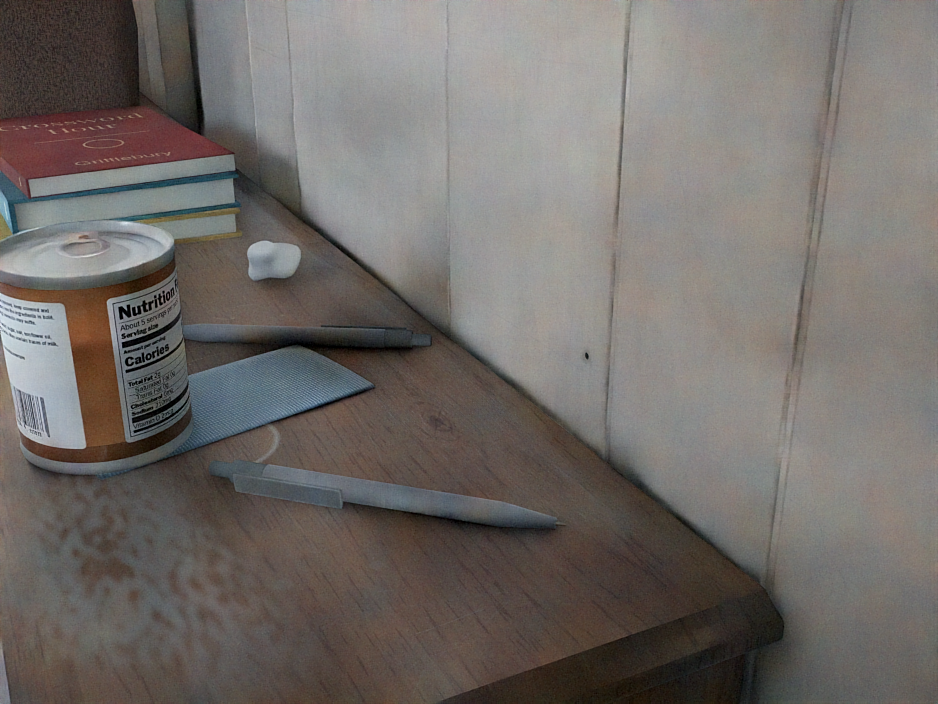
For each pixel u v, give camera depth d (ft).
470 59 1.626
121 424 1.358
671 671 1.085
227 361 1.713
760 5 1.055
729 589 1.157
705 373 1.239
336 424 1.512
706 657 1.102
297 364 1.683
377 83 1.975
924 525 0.986
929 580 0.993
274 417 1.524
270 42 2.520
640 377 1.362
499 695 1.018
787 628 1.189
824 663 1.145
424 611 1.122
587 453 1.434
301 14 2.286
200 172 2.280
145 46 3.893
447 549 1.226
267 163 2.730
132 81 2.967
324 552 1.221
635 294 1.339
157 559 1.210
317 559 1.209
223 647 1.070
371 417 1.532
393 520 1.283
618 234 1.354
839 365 1.045
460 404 1.570
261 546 1.233
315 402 1.566
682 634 1.103
